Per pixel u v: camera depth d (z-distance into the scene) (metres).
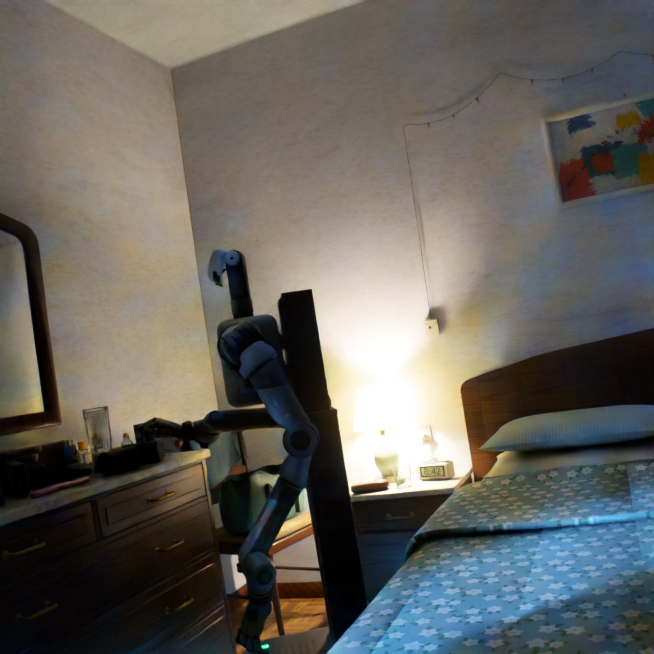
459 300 3.035
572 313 2.865
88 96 2.897
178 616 2.111
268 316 1.938
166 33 3.201
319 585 3.278
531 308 2.925
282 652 2.055
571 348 2.808
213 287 3.477
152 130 3.319
